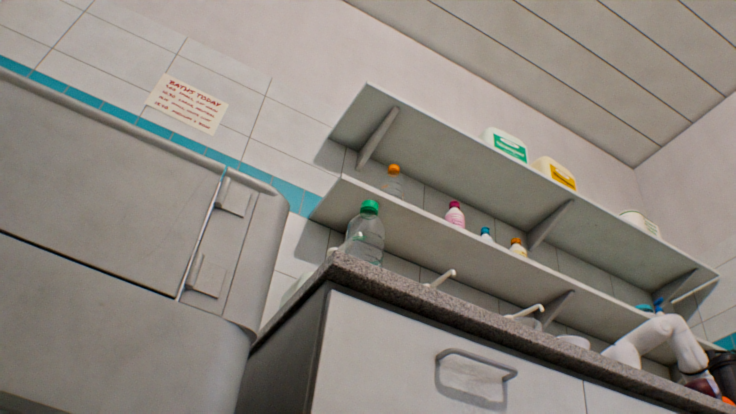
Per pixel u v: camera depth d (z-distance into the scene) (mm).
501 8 2311
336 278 832
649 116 2643
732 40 2284
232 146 1583
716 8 2186
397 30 2448
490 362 830
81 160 625
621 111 2641
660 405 1070
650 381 1030
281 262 1448
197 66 1689
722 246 2223
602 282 2145
